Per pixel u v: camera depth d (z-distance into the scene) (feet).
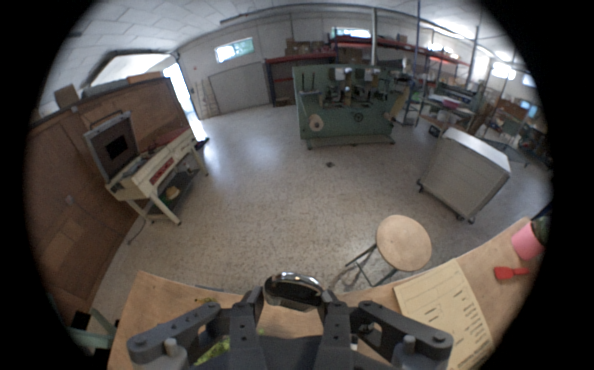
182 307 0.871
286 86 19.804
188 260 4.053
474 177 2.572
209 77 17.941
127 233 5.095
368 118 7.787
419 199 4.539
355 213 4.704
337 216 4.744
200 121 22.089
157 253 4.255
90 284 2.389
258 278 3.545
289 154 8.223
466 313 0.427
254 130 12.340
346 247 3.877
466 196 2.955
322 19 12.682
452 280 0.663
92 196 3.472
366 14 11.294
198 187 7.139
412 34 11.686
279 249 4.162
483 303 0.400
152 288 0.972
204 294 0.979
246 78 18.639
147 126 6.821
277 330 0.758
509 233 0.618
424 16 7.502
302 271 3.570
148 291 0.941
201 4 6.436
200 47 14.571
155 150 4.807
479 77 11.940
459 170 3.018
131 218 5.531
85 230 2.901
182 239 4.727
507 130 6.156
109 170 3.384
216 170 8.141
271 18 12.742
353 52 13.874
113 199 4.599
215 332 0.187
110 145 3.122
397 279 2.840
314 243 4.154
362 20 12.038
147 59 11.207
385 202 4.795
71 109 2.061
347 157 7.269
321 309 0.274
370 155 7.162
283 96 20.911
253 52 16.306
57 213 1.767
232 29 13.426
